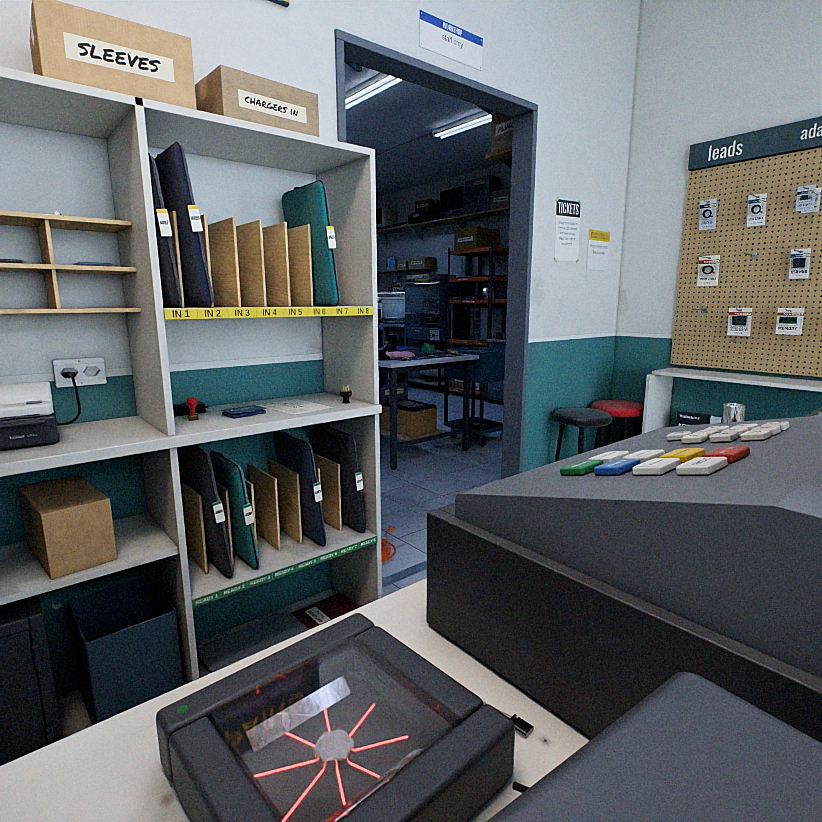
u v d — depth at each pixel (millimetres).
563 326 2804
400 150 6069
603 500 310
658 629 283
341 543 1707
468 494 400
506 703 362
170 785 301
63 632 1493
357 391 1745
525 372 2637
